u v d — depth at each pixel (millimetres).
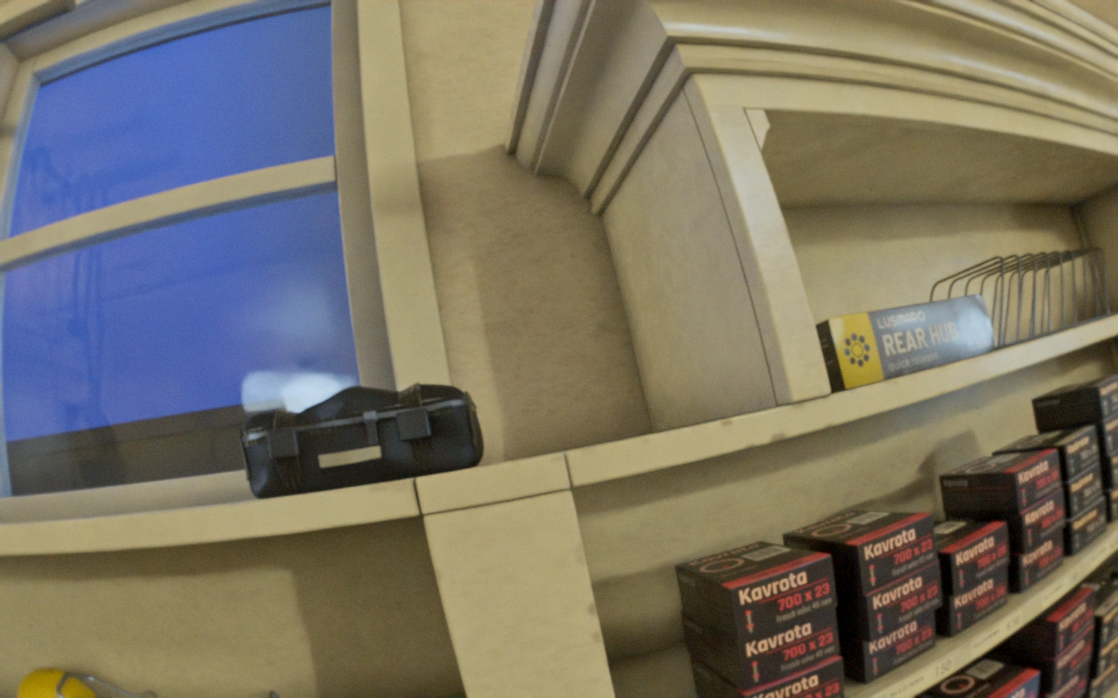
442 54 705
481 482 339
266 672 527
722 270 442
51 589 492
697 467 643
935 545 398
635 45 442
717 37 408
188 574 533
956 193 739
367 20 687
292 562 557
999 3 425
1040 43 454
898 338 441
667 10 398
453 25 717
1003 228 808
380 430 378
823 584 379
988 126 479
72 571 504
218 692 511
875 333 438
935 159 601
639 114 510
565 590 334
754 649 367
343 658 546
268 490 367
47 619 482
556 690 321
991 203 808
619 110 524
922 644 391
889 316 444
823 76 435
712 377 491
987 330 467
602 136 579
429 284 635
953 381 412
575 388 651
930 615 397
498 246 667
